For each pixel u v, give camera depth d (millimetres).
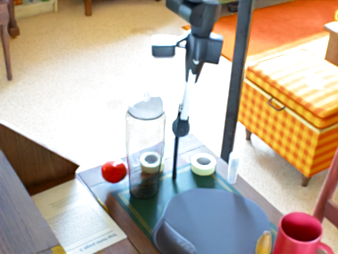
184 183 1240
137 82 3067
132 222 1132
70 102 2871
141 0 4015
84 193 1194
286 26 3762
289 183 2431
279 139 2411
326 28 2724
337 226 1438
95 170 1260
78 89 2978
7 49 2905
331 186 1425
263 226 1132
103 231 1106
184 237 1097
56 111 2797
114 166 1196
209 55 1065
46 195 1182
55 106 2834
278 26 3752
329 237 2172
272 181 2437
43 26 3590
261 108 2457
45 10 3750
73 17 3723
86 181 1228
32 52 3294
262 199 1210
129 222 1132
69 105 2847
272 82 2355
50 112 2787
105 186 1218
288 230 1065
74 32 3537
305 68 2426
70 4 3900
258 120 2500
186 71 1083
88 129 2685
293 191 2389
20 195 808
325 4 4132
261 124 2489
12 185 825
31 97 2891
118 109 2840
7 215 773
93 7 3873
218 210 1165
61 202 1167
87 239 1086
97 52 3330
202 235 1104
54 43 3401
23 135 1119
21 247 726
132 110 1064
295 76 2367
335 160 1393
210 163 1285
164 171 1271
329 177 1420
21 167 1157
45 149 1169
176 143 1188
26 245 730
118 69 3175
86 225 1117
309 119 2208
